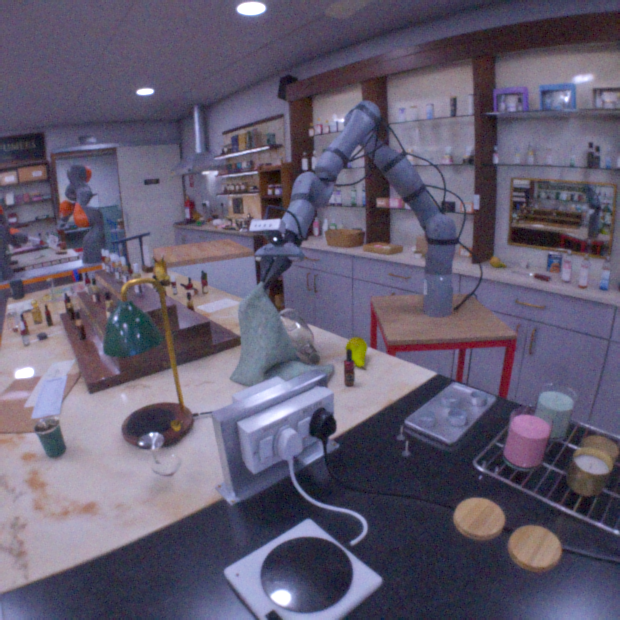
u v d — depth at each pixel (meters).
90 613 0.347
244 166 4.413
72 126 4.733
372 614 0.361
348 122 1.105
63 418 0.759
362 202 3.112
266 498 0.555
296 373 0.879
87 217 2.748
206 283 1.671
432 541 0.454
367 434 0.699
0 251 2.442
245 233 3.880
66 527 0.474
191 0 1.881
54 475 0.582
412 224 2.881
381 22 2.378
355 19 2.334
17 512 0.487
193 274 2.500
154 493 0.561
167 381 0.927
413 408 0.770
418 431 0.690
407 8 2.119
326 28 2.502
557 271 1.999
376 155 1.138
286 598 0.368
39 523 0.473
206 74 3.476
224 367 0.994
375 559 0.437
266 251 0.938
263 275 0.902
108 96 3.715
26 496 0.524
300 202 0.964
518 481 0.536
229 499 0.547
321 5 2.102
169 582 0.405
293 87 3.128
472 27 2.074
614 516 0.424
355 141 1.048
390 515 0.507
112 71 2.928
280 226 0.859
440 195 2.627
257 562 0.420
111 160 8.396
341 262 2.969
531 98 1.937
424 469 0.594
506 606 0.342
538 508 0.475
